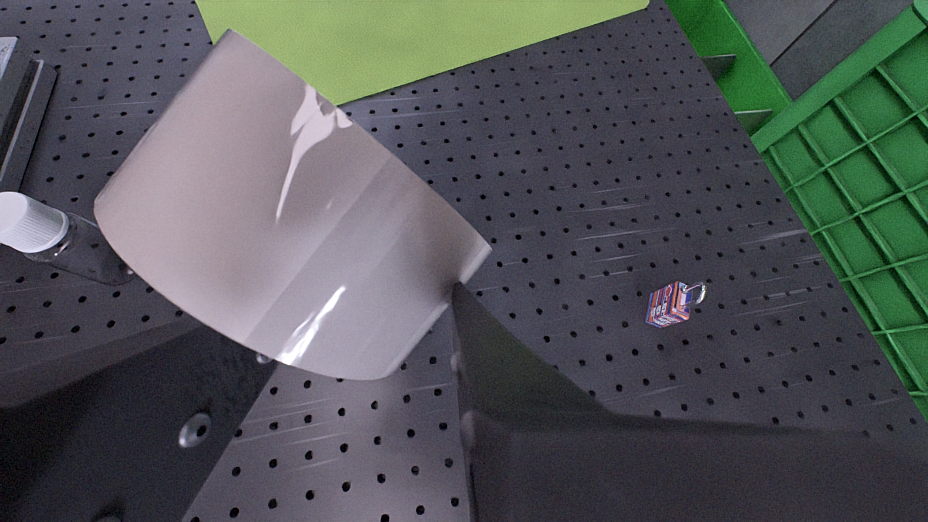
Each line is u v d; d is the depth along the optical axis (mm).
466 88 400
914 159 388
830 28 807
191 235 63
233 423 76
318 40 406
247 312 65
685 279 328
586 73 426
